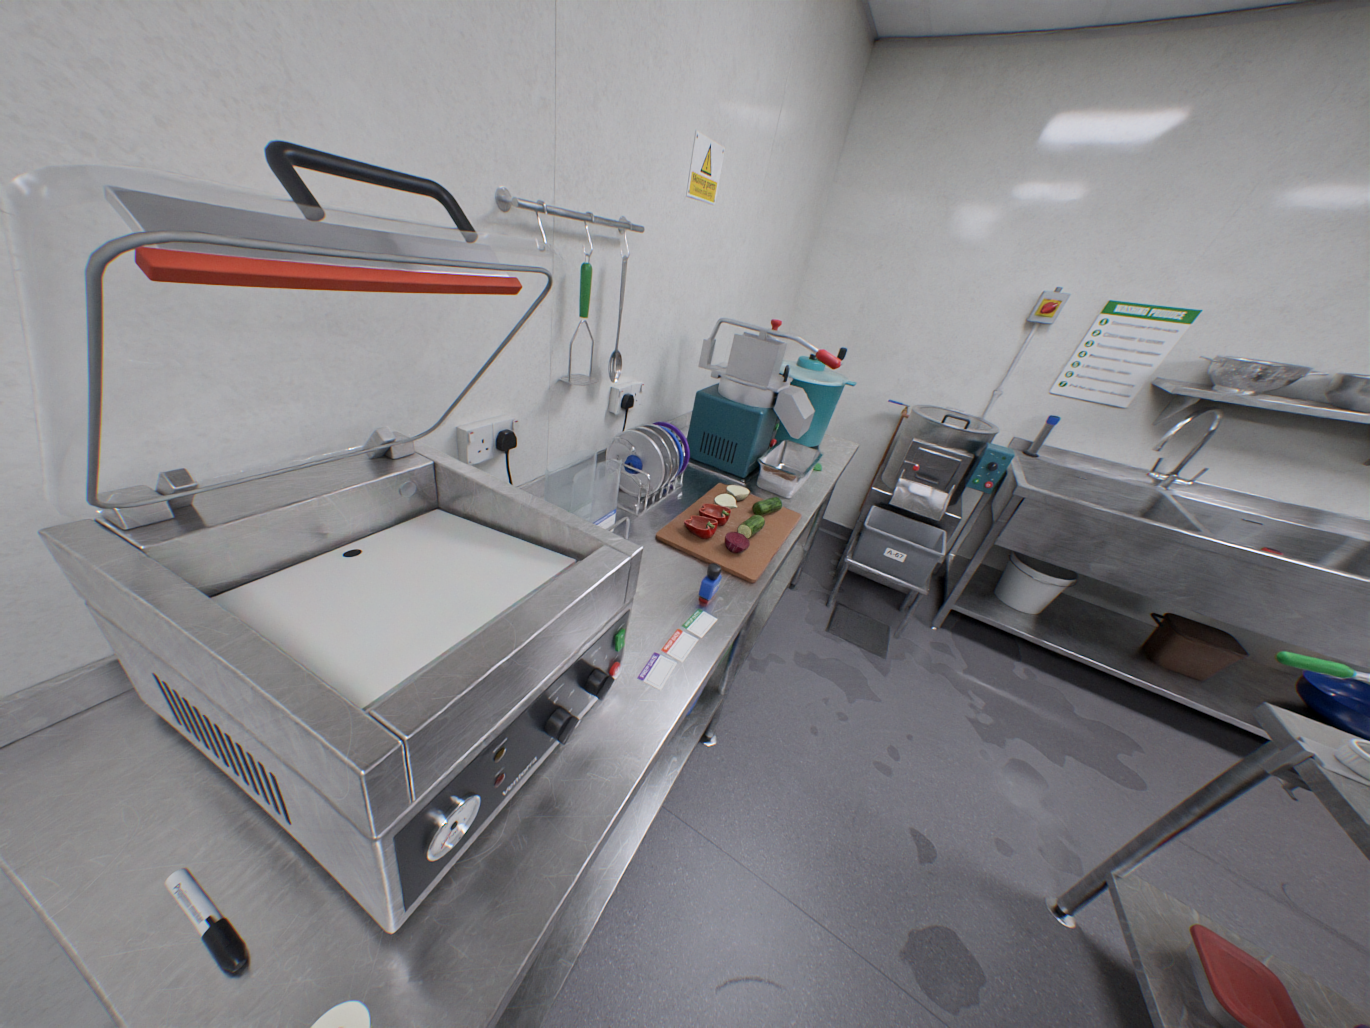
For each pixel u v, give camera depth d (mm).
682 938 1312
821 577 2874
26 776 636
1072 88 2154
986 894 1552
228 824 609
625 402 1517
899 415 2882
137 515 578
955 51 2267
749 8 1424
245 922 542
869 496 2627
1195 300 2203
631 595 747
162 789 633
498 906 574
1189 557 2004
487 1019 505
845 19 2008
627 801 700
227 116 614
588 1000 1193
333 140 700
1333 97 1929
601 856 1192
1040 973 1421
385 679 511
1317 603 1907
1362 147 1939
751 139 1699
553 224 1072
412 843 483
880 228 2601
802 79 1872
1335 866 1916
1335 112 1937
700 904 1379
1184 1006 1204
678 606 1067
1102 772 2035
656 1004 1207
